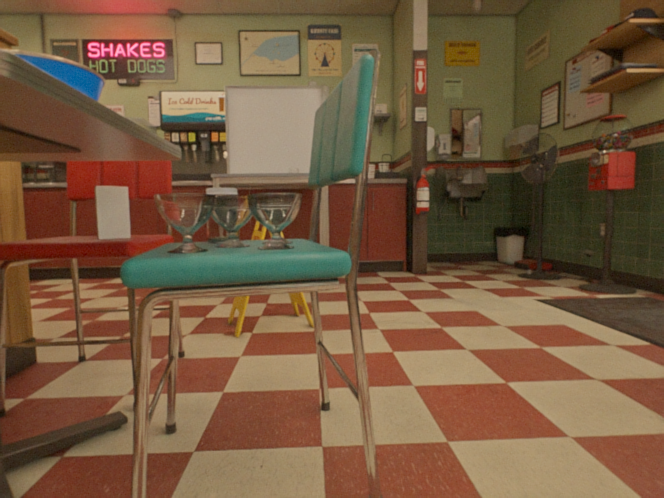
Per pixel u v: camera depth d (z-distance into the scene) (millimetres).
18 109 580
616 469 814
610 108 2869
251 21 4055
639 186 2646
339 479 797
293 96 3285
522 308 2187
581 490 754
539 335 1705
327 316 2083
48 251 1048
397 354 1502
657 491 748
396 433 961
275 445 919
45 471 838
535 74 3830
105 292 2866
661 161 2477
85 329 1912
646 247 2600
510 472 810
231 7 3908
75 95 580
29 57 613
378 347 1585
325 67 4113
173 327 950
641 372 1299
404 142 3728
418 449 894
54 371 1389
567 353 1483
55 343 1079
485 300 2401
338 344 1629
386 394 1170
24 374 1366
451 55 4157
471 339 1666
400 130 3857
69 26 3989
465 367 1365
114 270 3548
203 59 4052
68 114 612
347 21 4092
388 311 2169
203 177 3433
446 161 4242
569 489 758
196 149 3666
